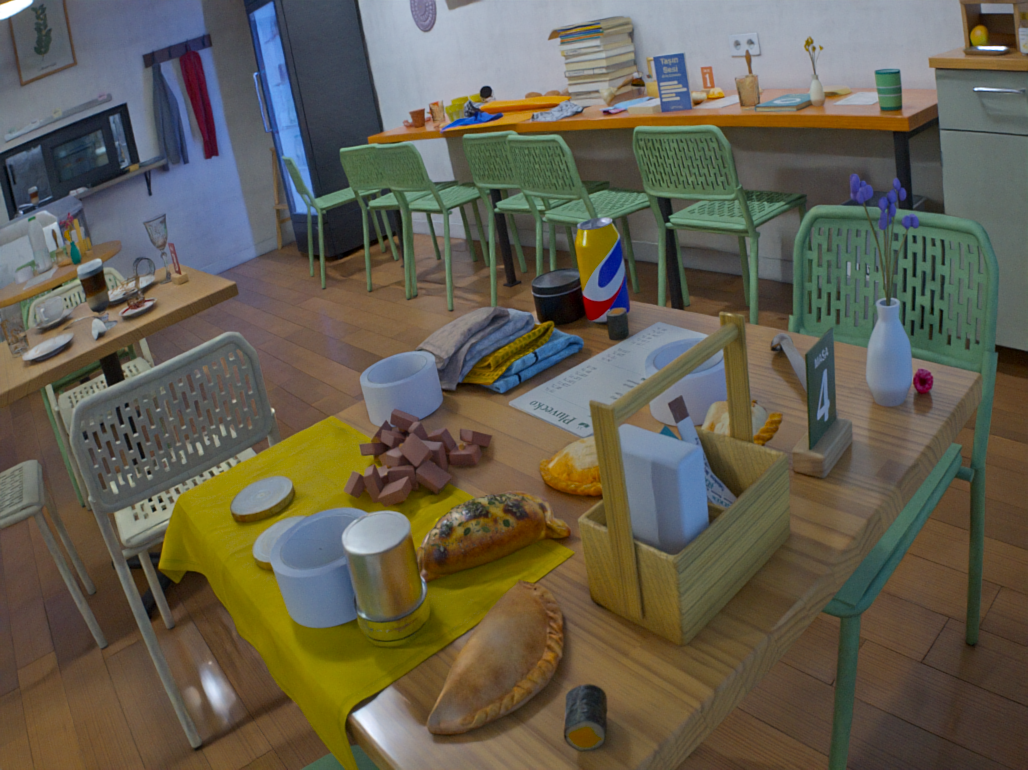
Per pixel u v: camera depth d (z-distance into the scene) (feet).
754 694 4.750
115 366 6.968
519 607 1.981
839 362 2.872
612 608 1.986
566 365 3.446
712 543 1.812
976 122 6.537
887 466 2.213
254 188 21.022
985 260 3.704
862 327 4.495
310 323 14.377
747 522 1.902
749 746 4.388
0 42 16.046
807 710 4.490
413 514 2.642
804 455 2.277
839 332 4.618
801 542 2.032
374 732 1.786
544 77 13.570
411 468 2.758
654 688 1.721
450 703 1.763
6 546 8.943
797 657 4.916
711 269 11.984
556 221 10.671
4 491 6.474
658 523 1.858
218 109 20.009
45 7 16.569
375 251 18.277
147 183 19.145
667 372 1.851
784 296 10.472
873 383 2.500
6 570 8.358
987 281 3.725
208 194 20.246
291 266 19.116
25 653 6.736
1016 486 5.652
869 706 4.341
